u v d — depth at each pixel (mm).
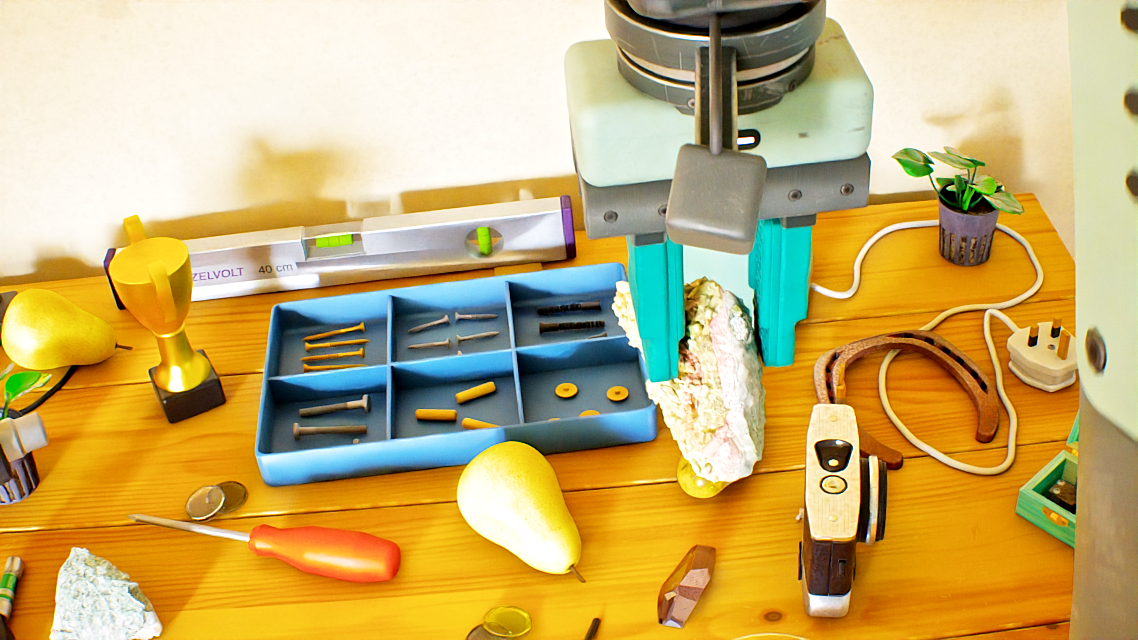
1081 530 132
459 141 1163
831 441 838
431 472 957
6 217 1178
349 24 1092
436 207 1202
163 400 1001
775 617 829
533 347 1019
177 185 1171
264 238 1123
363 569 862
